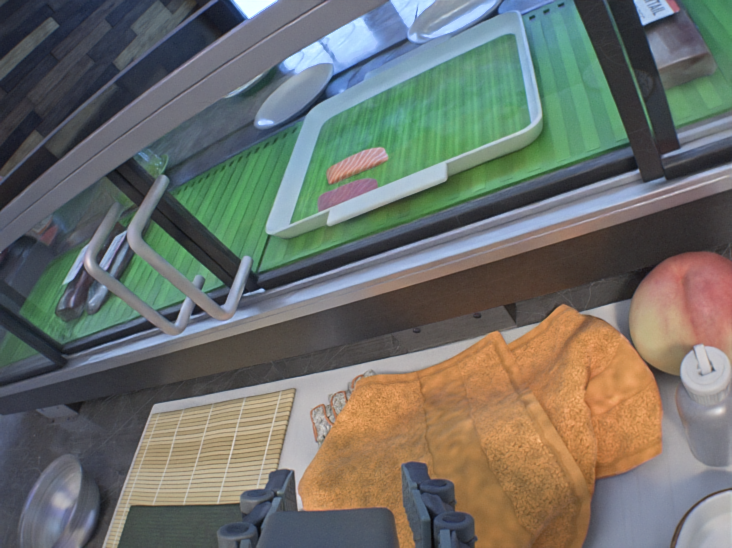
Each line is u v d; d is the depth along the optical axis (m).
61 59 3.661
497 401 0.369
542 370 0.388
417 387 0.443
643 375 0.326
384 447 0.389
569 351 0.354
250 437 0.535
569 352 0.353
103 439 0.752
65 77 3.667
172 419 0.630
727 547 0.248
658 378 0.344
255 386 0.590
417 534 0.216
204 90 0.307
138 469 0.606
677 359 0.299
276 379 0.617
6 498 0.821
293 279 0.475
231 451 0.538
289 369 0.616
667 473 0.302
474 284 0.404
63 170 0.375
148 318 0.434
